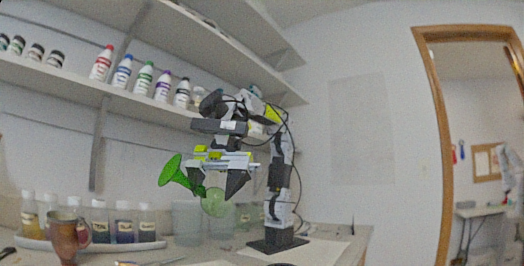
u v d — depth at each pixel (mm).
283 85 959
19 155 163
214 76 852
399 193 864
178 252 466
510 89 1195
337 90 1155
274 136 708
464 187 1582
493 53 1008
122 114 487
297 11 1282
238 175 381
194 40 589
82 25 304
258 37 979
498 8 453
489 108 1444
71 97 307
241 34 948
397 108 935
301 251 580
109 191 446
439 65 1606
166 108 475
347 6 1165
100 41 383
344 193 1032
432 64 826
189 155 745
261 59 1179
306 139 1220
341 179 1056
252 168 399
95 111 404
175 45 600
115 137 468
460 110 1722
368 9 1093
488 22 547
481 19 581
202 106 415
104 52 342
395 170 898
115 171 474
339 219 1018
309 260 499
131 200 512
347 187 1029
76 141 357
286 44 1040
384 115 973
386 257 824
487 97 1464
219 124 383
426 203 771
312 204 1124
